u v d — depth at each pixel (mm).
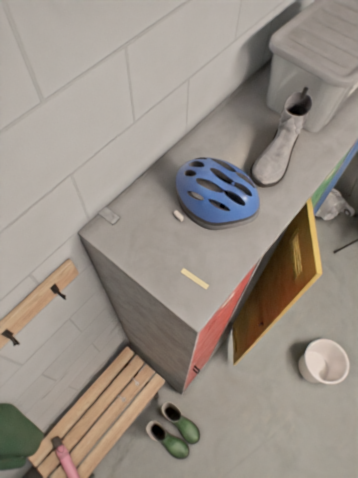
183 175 1064
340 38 1137
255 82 1396
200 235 1094
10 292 1009
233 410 2517
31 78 660
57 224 992
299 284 1232
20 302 1080
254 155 1235
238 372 2630
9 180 764
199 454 2396
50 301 1223
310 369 2396
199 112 1256
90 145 903
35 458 1988
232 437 2443
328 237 3137
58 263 1118
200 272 1040
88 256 1245
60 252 1089
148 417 2490
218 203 1146
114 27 741
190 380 2307
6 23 567
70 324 1472
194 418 2491
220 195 1019
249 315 2061
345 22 1174
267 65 1441
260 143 1259
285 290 1390
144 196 1154
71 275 1188
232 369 2638
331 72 1060
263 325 1739
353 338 2751
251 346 1993
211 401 2541
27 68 642
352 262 3034
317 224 3194
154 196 1155
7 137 695
